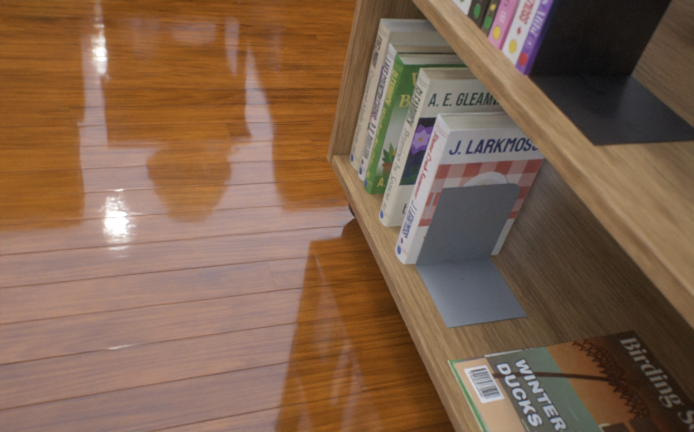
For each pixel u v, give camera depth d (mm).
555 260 944
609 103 587
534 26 582
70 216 1005
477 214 847
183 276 952
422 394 868
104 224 1004
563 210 1041
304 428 801
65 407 770
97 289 908
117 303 895
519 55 605
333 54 1562
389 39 879
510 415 718
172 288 931
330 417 818
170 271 955
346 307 960
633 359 812
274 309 934
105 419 767
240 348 873
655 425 743
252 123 1282
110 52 1388
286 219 1085
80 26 1449
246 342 882
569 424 723
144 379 815
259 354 871
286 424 801
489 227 874
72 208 1018
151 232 1008
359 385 862
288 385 843
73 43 1389
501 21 628
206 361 849
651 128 564
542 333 831
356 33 909
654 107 595
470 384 739
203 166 1153
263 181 1150
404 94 874
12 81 1246
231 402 811
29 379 790
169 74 1364
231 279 963
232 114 1293
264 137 1253
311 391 842
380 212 940
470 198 820
